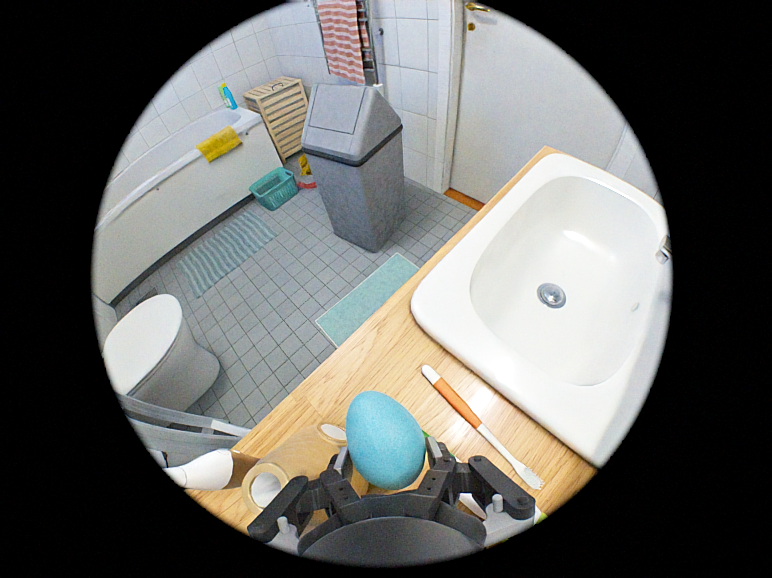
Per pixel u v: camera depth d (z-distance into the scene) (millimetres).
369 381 327
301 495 131
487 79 1120
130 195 1306
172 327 882
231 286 1541
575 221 537
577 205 518
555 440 262
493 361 302
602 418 247
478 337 321
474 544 68
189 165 1491
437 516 101
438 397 307
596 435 238
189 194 1590
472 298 462
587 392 267
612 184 452
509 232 475
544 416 261
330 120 1031
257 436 301
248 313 1420
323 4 1175
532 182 473
